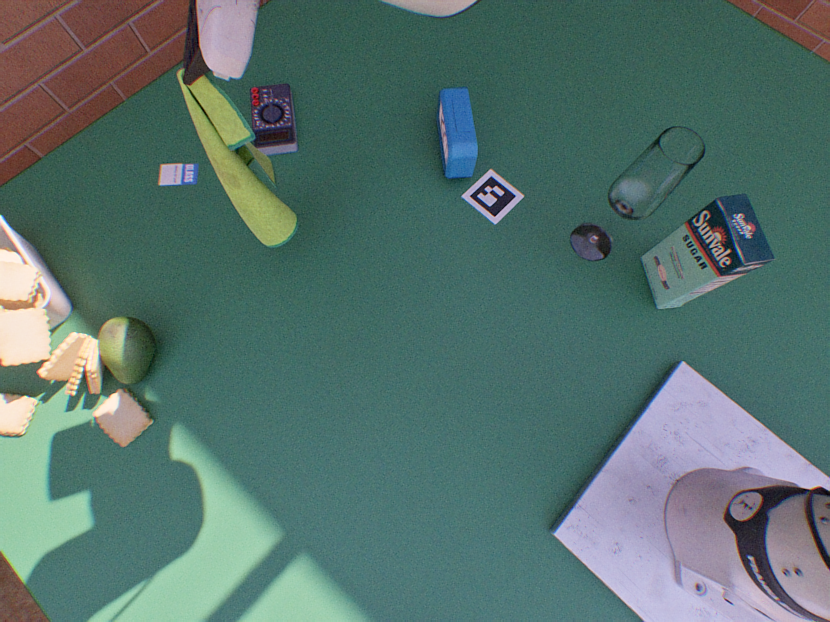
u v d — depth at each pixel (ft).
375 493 1.863
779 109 2.541
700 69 2.620
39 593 1.725
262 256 2.187
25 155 2.847
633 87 2.567
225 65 0.906
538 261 2.211
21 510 1.814
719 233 1.695
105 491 1.843
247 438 1.920
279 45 2.606
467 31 2.672
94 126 2.402
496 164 2.383
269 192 1.667
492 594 1.758
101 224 2.221
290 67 2.557
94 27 2.681
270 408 1.962
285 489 1.861
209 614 1.716
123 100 3.108
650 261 2.137
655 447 1.888
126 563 1.764
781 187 2.378
